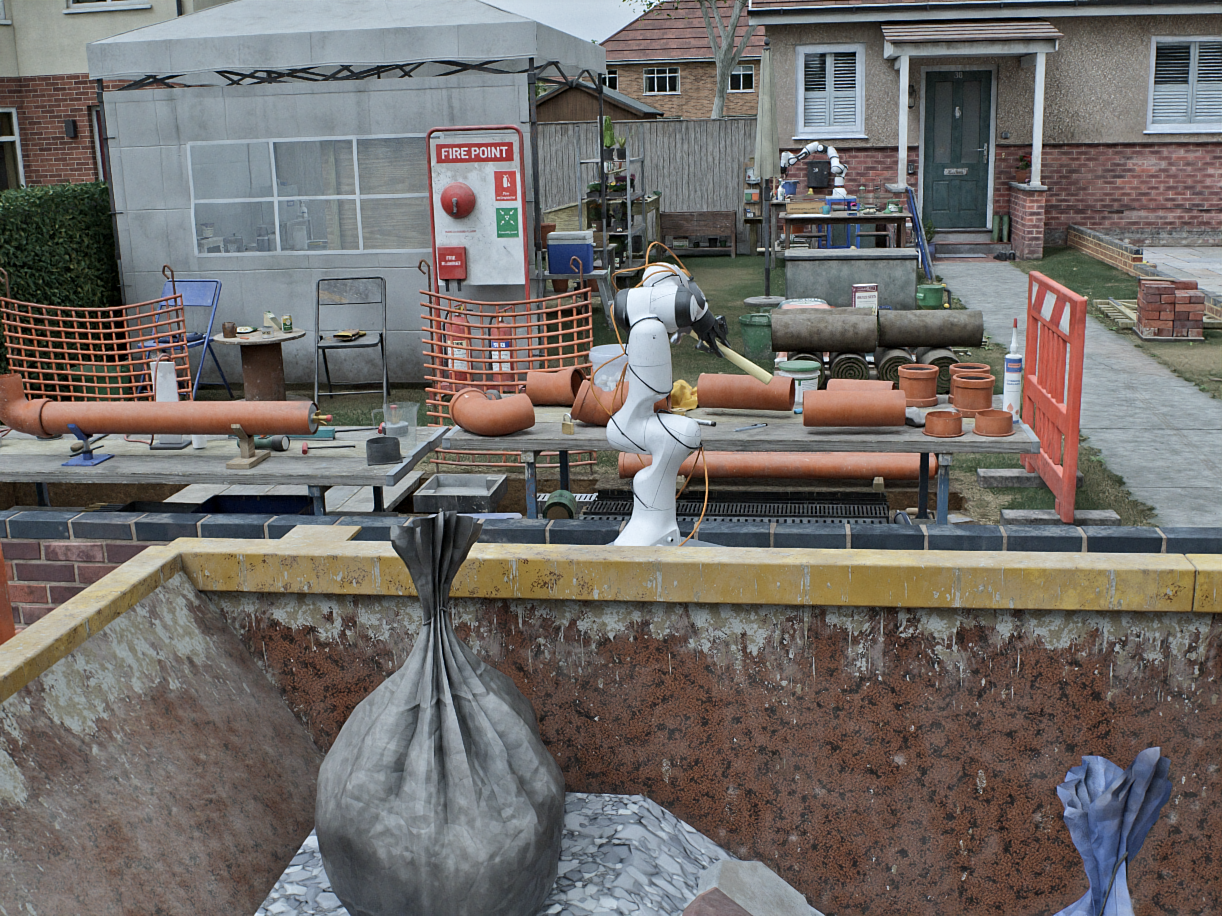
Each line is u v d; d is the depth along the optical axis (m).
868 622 2.060
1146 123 16.189
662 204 17.328
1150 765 1.541
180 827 1.848
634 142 17.172
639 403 3.306
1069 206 16.595
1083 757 1.692
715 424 4.050
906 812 2.135
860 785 2.134
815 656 2.087
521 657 2.158
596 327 11.273
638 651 2.127
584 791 2.206
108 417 4.235
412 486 6.479
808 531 3.816
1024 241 15.588
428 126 8.296
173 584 2.140
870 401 3.833
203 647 2.122
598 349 4.431
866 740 2.112
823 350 7.668
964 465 6.448
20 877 1.552
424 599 1.887
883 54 16.418
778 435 3.912
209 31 8.524
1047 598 1.992
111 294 9.057
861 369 7.581
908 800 2.129
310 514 4.406
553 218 15.514
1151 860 2.098
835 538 3.802
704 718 2.141
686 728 2.150
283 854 2.020
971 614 2.034
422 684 1.852
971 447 3.787
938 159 18.451
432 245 8.290
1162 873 2.101
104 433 4.278
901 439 3.821
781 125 16.815
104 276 8.962
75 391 8.170
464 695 1.839
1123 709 2.039
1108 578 1.971
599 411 4.042
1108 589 1.975
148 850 1.768
